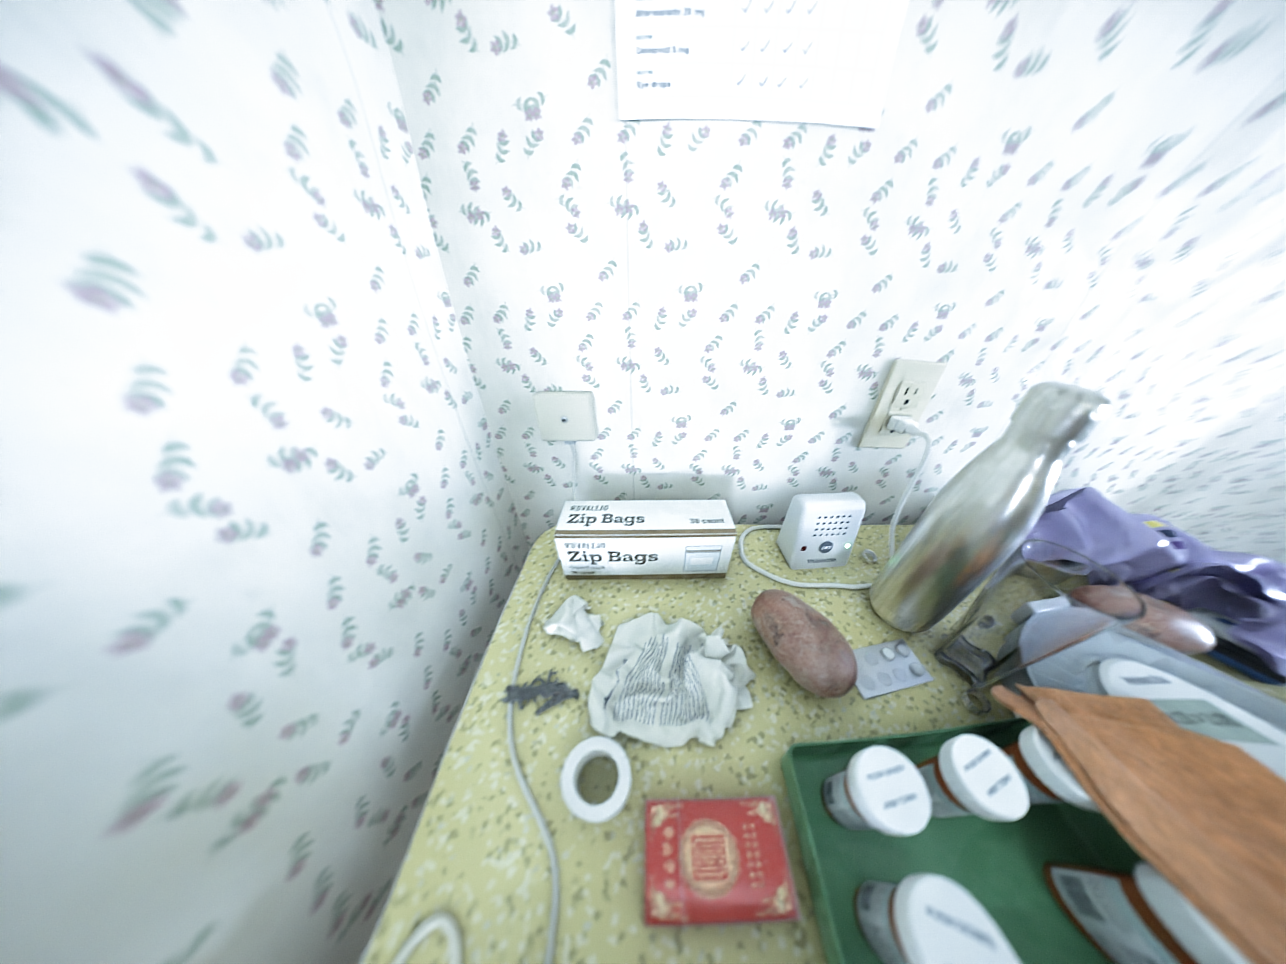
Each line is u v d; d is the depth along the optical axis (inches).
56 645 3.02
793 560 13.96
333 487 6.88
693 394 13.40
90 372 3.18
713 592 13.11
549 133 8.23
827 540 13.55
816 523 13.11
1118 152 7.68
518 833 6.69
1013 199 8.55
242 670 4.73
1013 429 7.18
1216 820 5.27
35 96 3.01
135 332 3.49
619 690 9.71
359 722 7.19
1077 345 11.24
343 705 6.79
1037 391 6.50
